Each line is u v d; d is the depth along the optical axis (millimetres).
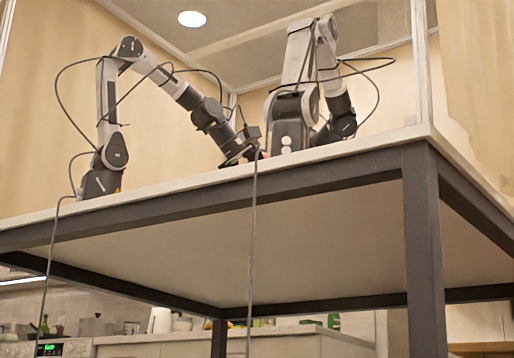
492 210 1253
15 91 1923
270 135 2623
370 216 1371
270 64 3671
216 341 2371
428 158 1006
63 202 1977
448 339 2384
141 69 1658
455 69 1051
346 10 3186
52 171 1978
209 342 3224
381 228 1444
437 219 991
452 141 2165
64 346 3701
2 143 1856
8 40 1907
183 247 1653
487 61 1277
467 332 2587
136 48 1609
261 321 3289
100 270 1923
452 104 1006
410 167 1012
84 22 2179
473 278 1835
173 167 2417
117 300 4476
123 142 1519
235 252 1678
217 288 2091
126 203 1355
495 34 1443
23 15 1988
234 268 1836
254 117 2719
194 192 1254
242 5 3182
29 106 1940
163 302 2159
